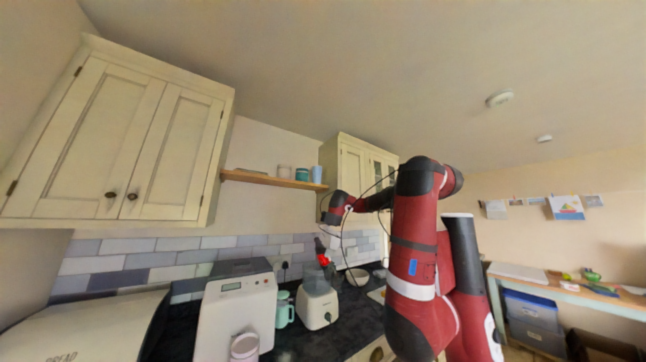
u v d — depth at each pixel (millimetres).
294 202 1211
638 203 1232
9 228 394
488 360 300
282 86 835
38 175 399
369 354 650
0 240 379
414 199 325
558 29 499
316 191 1314
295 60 684
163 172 575
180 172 606
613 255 1301
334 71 738
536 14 466
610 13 439
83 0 448
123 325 466
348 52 643
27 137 397
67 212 419
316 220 1271
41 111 420
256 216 1031
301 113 1069
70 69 468
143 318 499
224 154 856
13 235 405
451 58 642
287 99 935
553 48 562
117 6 470
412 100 909
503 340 1451
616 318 1233
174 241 763
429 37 567
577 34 507
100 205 460
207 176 653
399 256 320
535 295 1504
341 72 743
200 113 686
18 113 378
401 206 346
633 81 663
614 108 847
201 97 693
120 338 441
